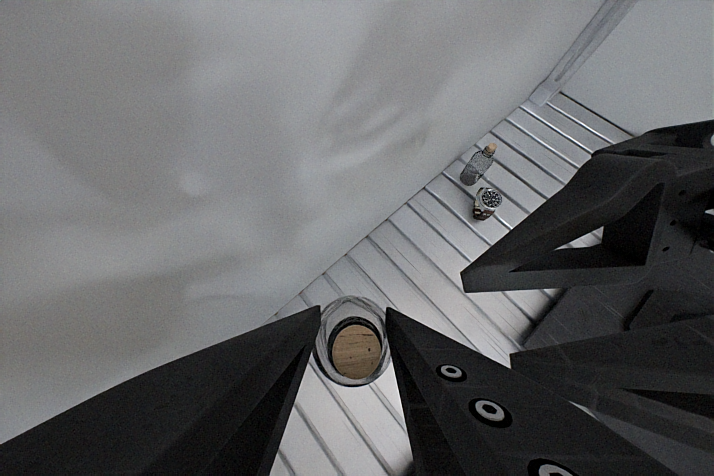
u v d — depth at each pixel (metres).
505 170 0.494
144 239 0.124
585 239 0.439
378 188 0.309
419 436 0.057
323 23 0.106
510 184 0.482
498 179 0.487
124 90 0.078
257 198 0.161
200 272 0.178
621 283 0.093
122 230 0.112
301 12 0.097
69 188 0.087
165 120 0.092
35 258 0.096
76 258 0.107
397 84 0.175
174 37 0.077
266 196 0.166
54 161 0.079
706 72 0.394
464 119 0.345
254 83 0.105
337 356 0.067
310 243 0.287
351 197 0.270
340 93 0.143
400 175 0.332
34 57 0.062
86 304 0.129
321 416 0.359
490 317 0.399
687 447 0.313
